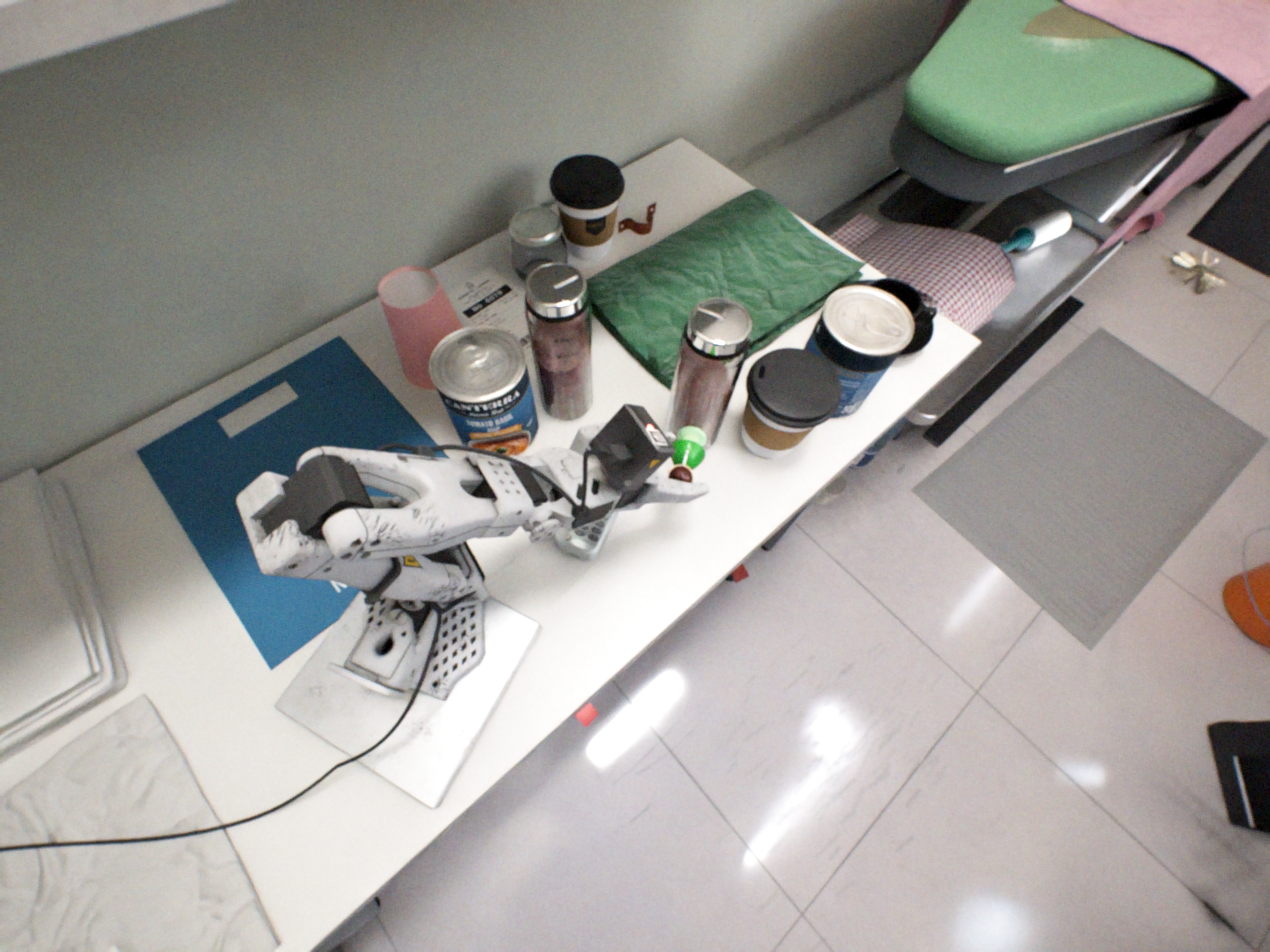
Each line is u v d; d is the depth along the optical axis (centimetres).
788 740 113.5
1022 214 114.7
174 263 52.4
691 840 105.1
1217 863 105.4
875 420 60.4
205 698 45.9
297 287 62.2
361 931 97.7
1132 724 116.5
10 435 53.3
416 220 66.3
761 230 71.1
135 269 50.6
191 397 59.7
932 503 138.9
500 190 71.4
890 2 99.3
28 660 43.3
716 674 119.2
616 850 104.1
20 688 42.4
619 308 63.8
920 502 139.5
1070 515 138.2
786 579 129.4
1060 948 98.9
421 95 56.7
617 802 107.7
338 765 40.7
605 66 68.9
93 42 19.8
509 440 53.8
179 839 40.9
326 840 41.6
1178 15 68.9
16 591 45.8
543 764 110.5
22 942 38.0
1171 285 177.7
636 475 34.6
